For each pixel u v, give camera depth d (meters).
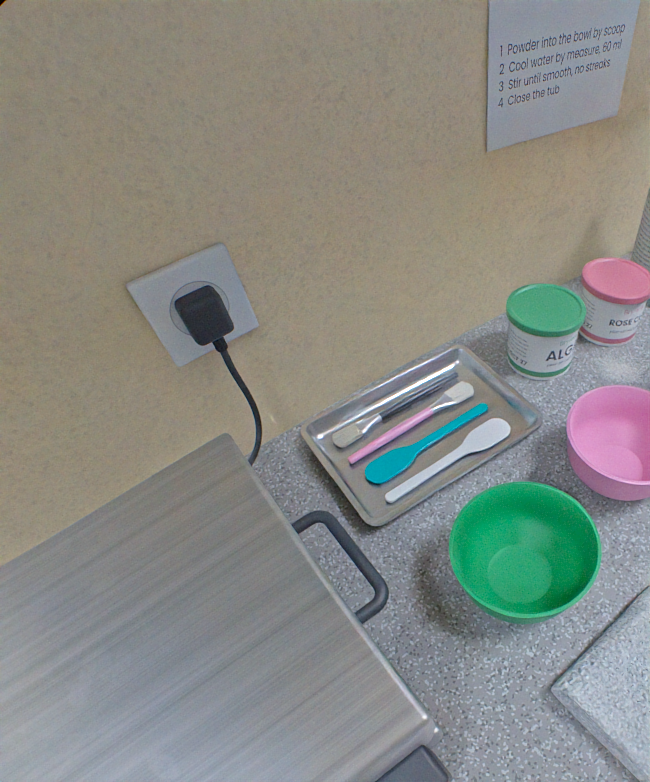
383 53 0.329
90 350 0.341
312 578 0.293
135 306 0.342
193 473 0.332
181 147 0.292
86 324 0.327
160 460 0.454
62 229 0.280
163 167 0.294
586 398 0.471
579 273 0.704
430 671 0.396
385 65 0.336
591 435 0.507
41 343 0.314
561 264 0.661
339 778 0.236
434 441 0.510
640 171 0.620
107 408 0.381
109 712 0.247
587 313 0.574
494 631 0.414
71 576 0.289
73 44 0.232
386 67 0.338
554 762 0.360
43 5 0.215
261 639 0.272
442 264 0.524
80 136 0.257
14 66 0.223
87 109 0.251
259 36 0.278
